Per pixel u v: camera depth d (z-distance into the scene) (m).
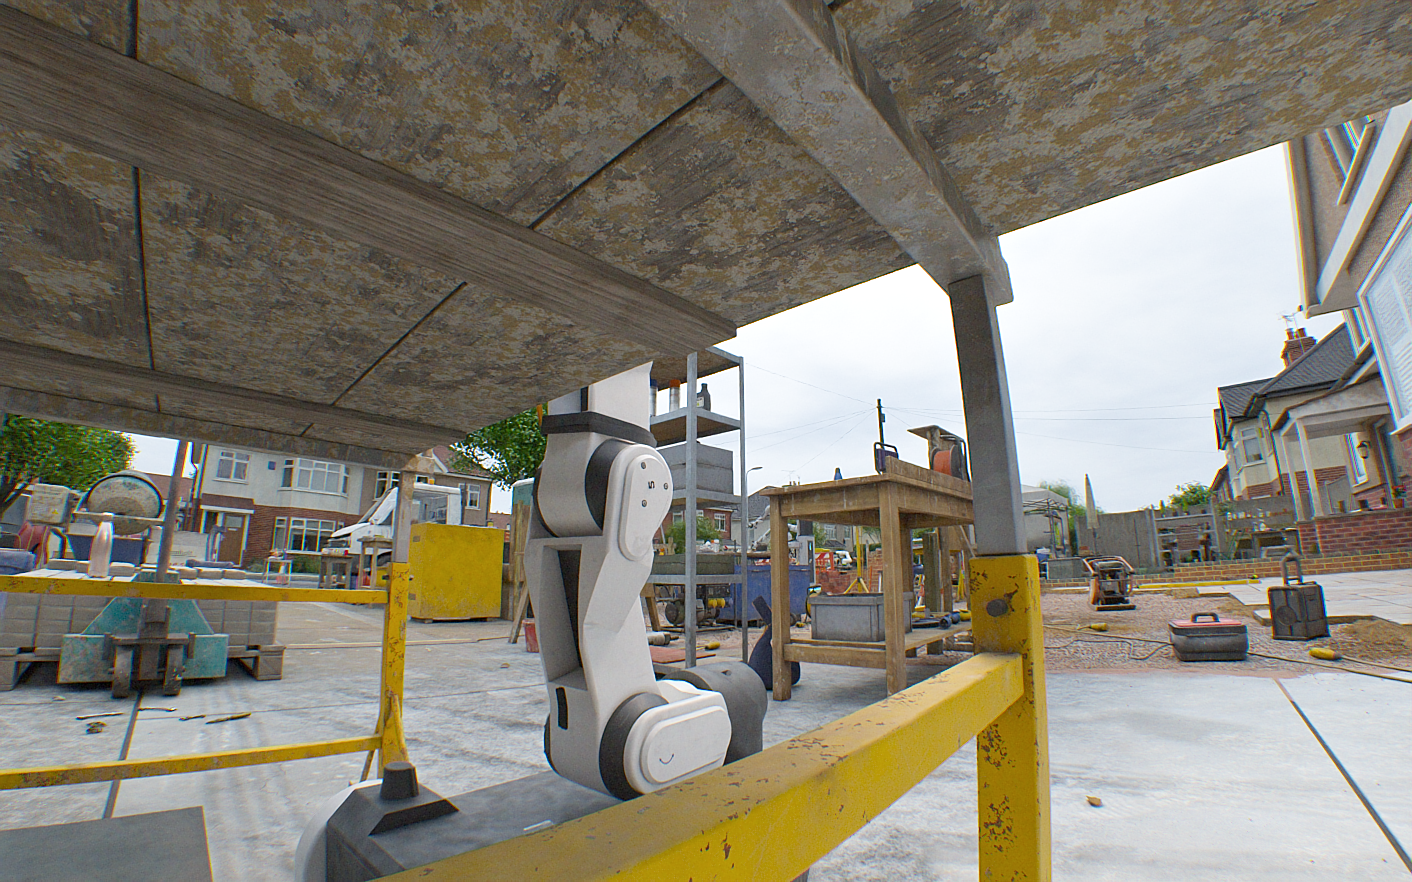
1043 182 0.316
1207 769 1.086
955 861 0.845
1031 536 16.576
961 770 1.276
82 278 0.380
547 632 0.735
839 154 0.255
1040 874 0.265
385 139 0.276
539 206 0.344
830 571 10.211
